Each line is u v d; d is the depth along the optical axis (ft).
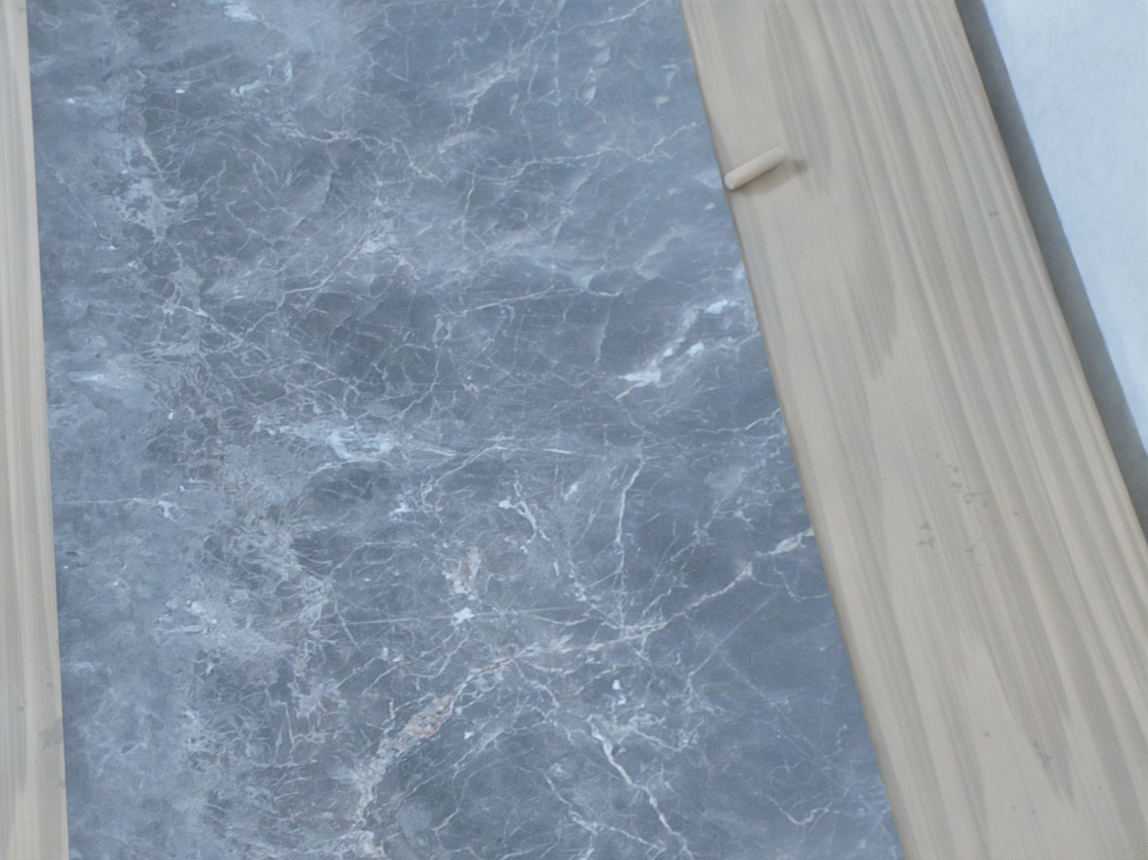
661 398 2.080
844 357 2.103
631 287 2.153
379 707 1.913
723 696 1.907
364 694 1.920
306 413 2.088
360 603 1.971
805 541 1.988
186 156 2.268
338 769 1.881
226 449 2.069
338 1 2.377
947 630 1.939
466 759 1.882
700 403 2.075
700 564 1.980
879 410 2.068
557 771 1.873
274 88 2.314
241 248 2.200
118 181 2.254
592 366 2.104
